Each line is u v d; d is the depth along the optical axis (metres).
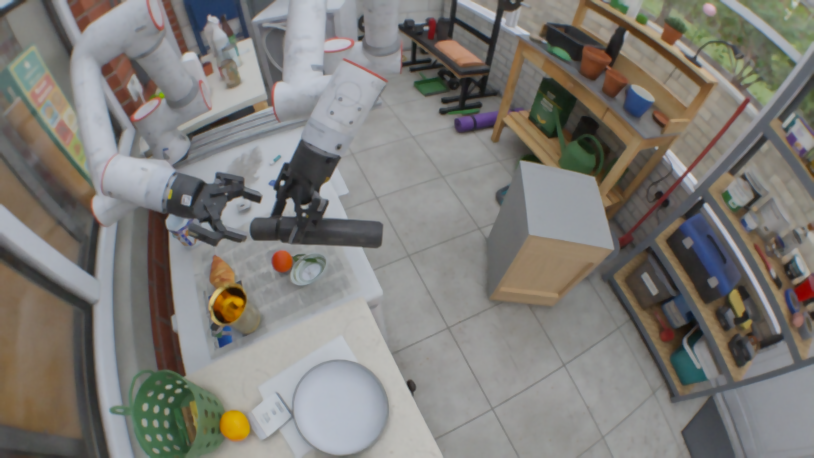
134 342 0.567
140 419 0.404
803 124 0.440
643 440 1.421
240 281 0.695
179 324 0.640
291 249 0.736
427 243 1.761
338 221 0.535
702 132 1.998
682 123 1.073
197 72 0.792
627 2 0.923
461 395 1.469
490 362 1.538
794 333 0.723
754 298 1.145
